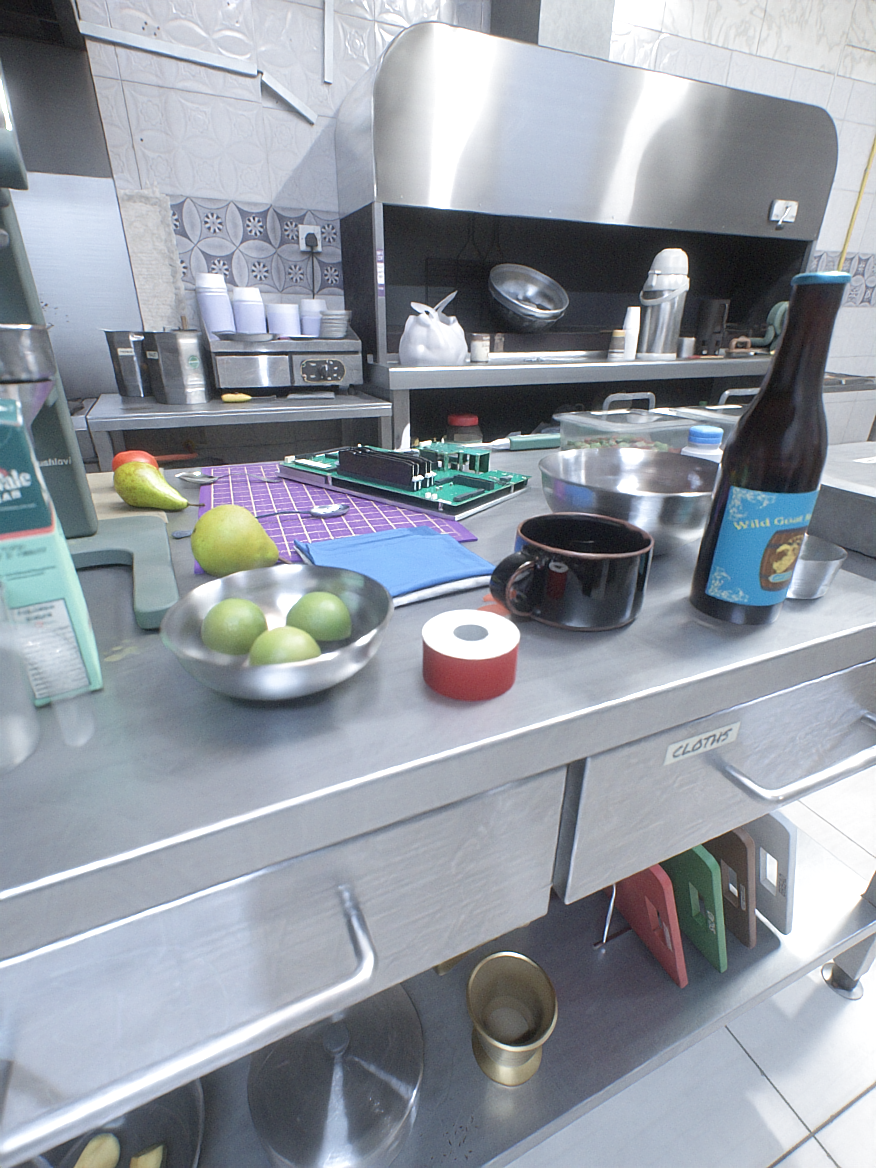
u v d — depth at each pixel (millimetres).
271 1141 622
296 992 353
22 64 1807
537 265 2728
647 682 391
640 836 453
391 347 2310
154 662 408
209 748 327
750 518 431
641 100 2191
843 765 468
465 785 339
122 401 2003
